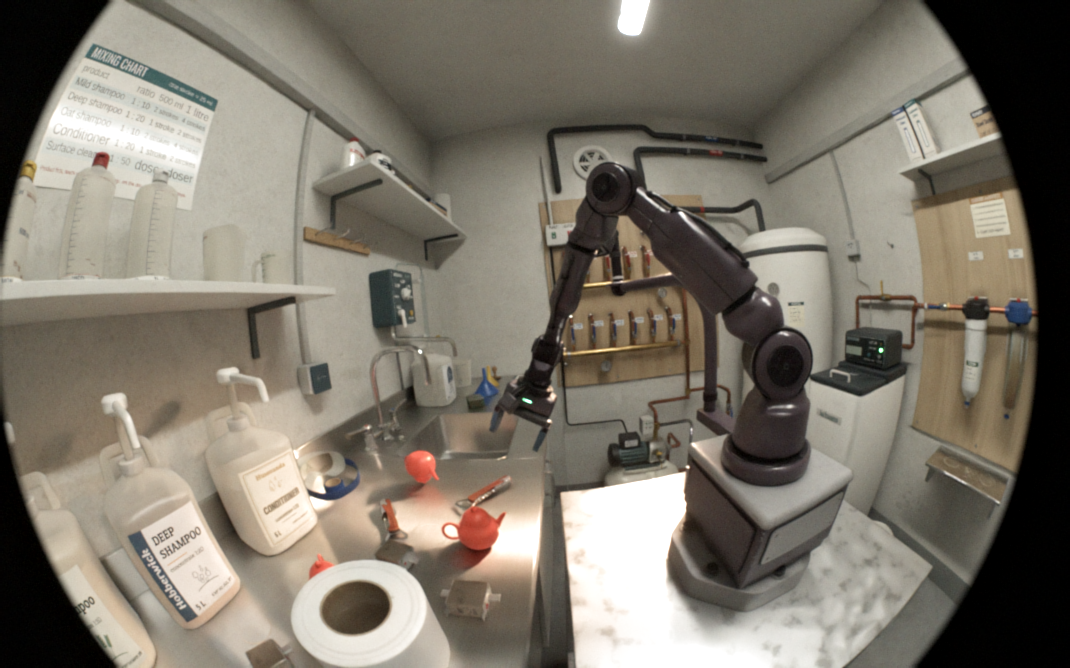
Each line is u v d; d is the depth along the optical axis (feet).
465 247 5.732
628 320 5.405
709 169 4.956
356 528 1.426
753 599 0.582
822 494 0.565
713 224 5.064
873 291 2.387
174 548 0.410
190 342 1.134
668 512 1.451
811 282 3.085
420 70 3.377
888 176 1.506
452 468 2.266
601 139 5.217
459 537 1.293
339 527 1.409
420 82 3.669
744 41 2.208
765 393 0.833
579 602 0.946
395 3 1.945
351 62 2.597
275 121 1.695
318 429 2.323
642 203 1.073
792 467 0.697
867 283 2.486
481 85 4.025
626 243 5.297
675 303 5.261
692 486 1.161
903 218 1.453
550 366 1.726
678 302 5.252
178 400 0.982
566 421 5.633
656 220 1.052
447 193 5.692
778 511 0.603
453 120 4.990
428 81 3.688
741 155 4.593
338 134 2.680
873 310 2.425
